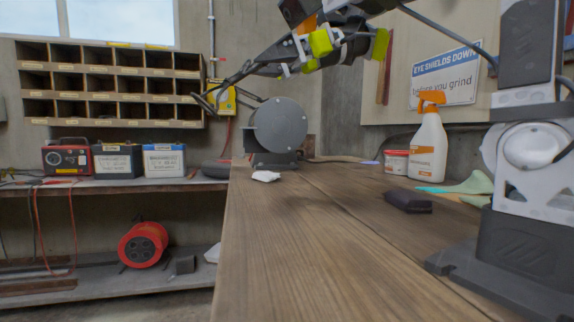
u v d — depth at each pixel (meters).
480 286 0.221
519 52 0.231
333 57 0.397
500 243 0.247
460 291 0.228
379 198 0.532
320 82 1.873
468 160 0.696
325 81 1.793
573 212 0.206
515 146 0.231
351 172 0.851
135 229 1.557
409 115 0.901
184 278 1.429
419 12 0.845
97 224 1.704
